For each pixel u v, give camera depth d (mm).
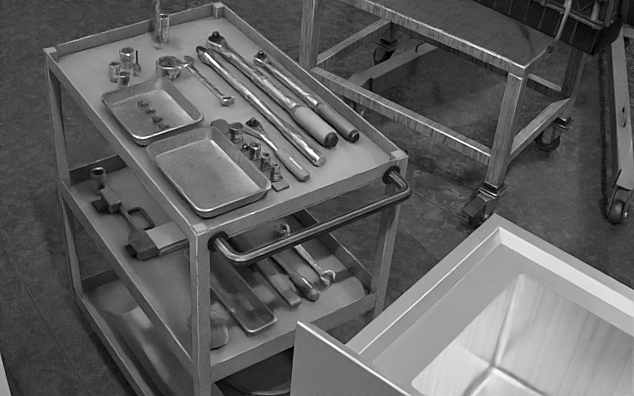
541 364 1473
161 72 1912
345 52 3252
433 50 3451
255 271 2024
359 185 1707
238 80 1915
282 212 1620
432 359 1263
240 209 1628
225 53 2004
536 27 2738
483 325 1382
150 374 2194
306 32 3020
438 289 1358
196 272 1574
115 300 2413
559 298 1386
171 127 1785
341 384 1103
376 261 1906
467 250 1422
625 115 3153
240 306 1937
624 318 1349
